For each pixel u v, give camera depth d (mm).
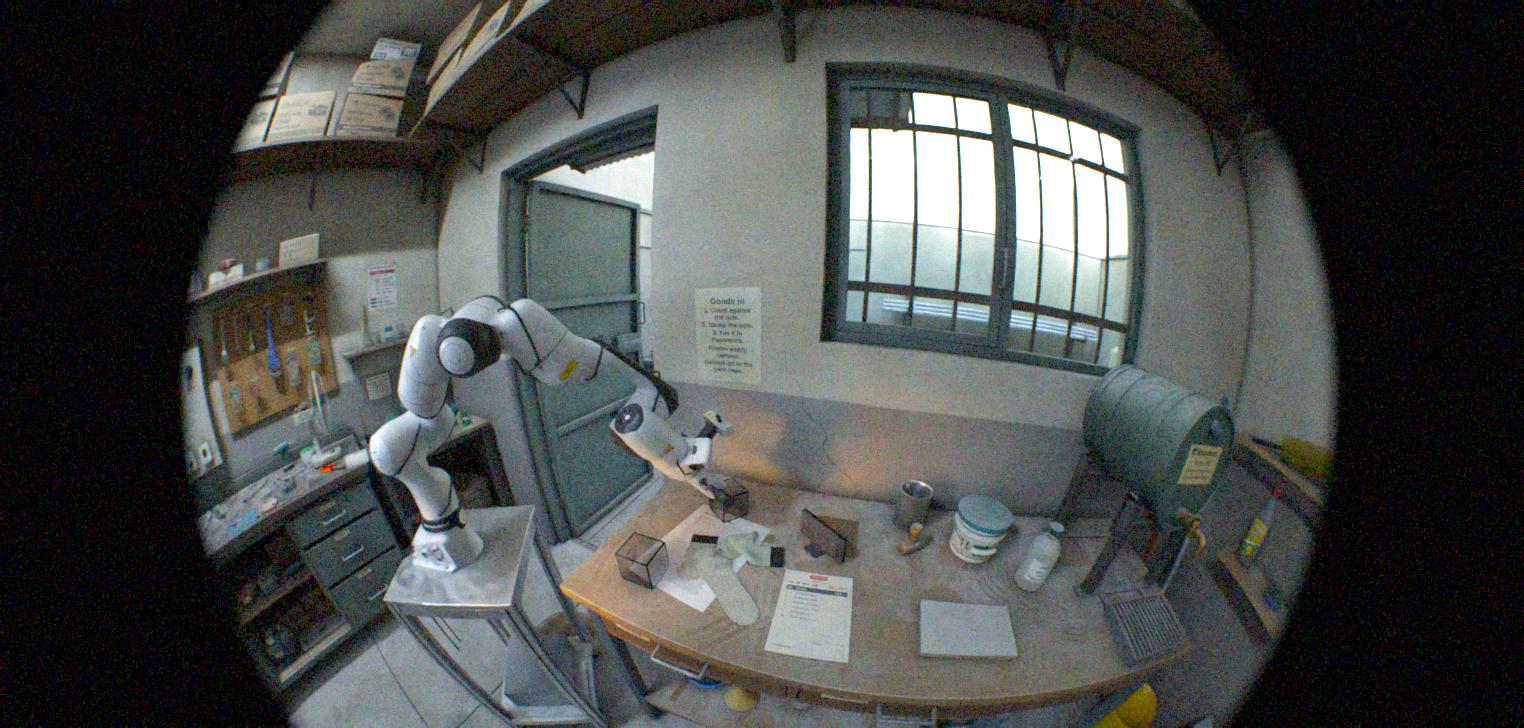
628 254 1978
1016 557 627
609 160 2177
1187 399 307
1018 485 781
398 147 736
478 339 418
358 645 495
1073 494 622
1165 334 503
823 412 911
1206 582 325
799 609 563
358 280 897
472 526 688
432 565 505
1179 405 319
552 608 1244
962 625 469
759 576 651
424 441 489
